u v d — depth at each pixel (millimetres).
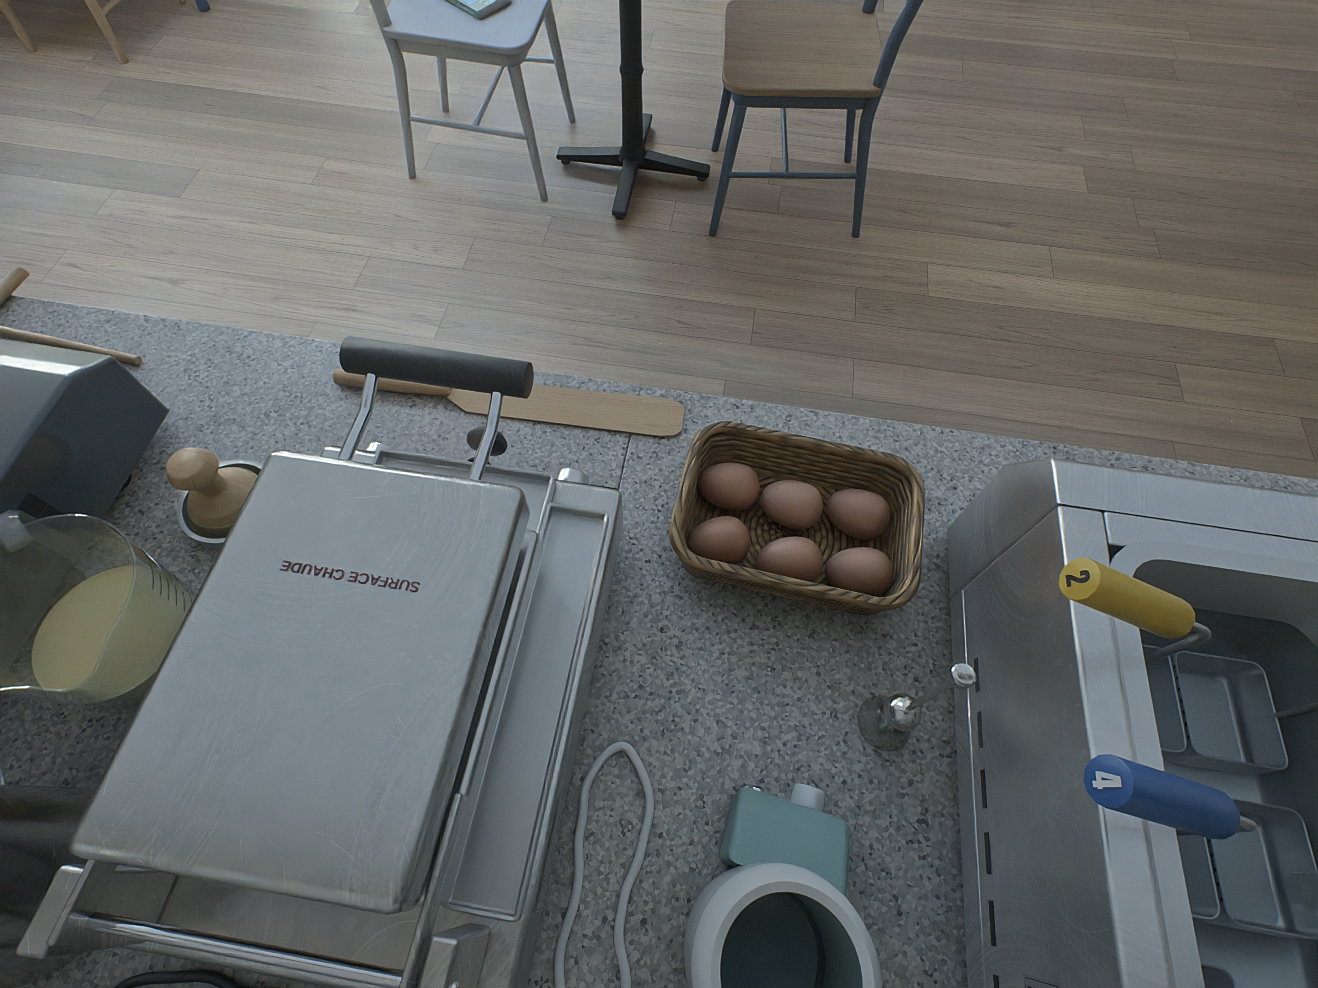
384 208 2154
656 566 628
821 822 479
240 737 360
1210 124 2406
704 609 609
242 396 711
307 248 2067
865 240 2117
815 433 699
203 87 2428
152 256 2040
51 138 2283
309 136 2313
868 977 368
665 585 619
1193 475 682
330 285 1998
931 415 1810
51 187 2173
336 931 423
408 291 1991
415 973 345
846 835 475
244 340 746
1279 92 2496
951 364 1891
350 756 356
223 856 334
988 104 2449
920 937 495
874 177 2257
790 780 543
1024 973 403
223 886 434
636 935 493
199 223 2109
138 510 647
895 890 509
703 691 575
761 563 595
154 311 1940
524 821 449
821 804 501
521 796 456
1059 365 1894
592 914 499
